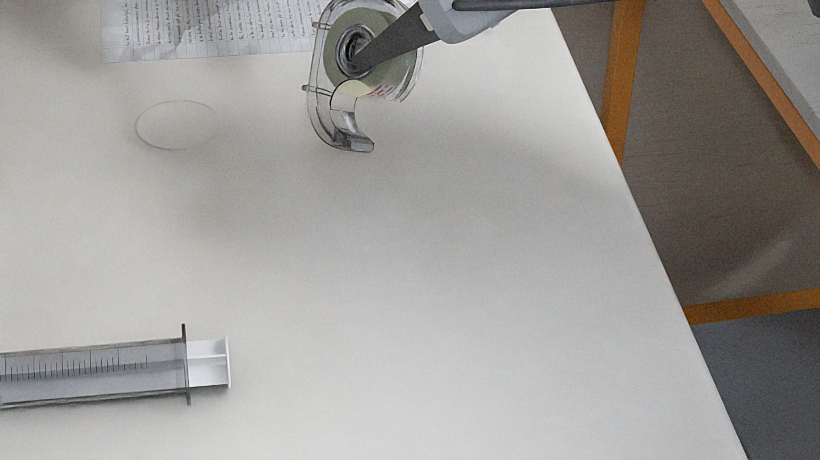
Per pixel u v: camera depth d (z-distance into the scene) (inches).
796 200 81.33
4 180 42.19
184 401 36.27
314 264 40.02
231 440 35.41
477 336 38.21
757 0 56.16
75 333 37.85
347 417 36.06
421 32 36.11
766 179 80.11
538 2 33.05
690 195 79.95
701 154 78.40
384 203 41.96
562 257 40.52
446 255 40.44
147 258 39.99
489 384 36.99
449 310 38.88
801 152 79.38
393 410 36.27
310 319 38.48
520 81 46.46
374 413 36.18
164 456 34.99
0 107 44.67
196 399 36.33
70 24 48.01
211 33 47.86
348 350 37.71
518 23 48.84
